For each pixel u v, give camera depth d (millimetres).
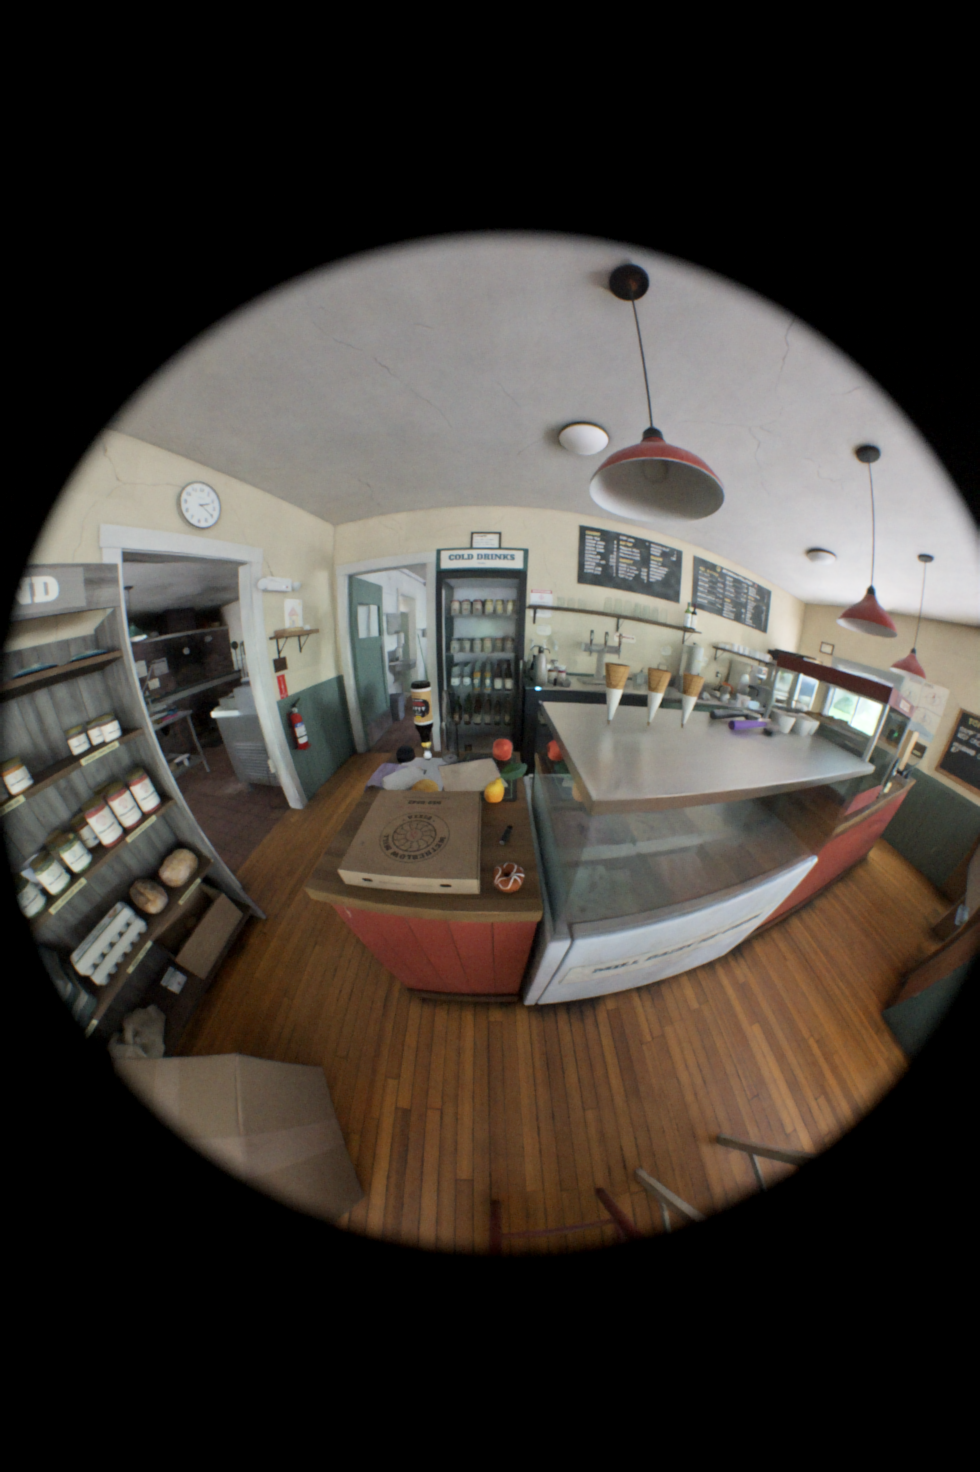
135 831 309
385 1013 661
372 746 2924
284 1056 338
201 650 2638
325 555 1756
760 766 329
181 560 514
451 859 440
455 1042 598
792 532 911
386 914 429
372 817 522
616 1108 320
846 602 1318
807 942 667
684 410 423
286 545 1238
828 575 1115
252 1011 437
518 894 423
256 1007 462
